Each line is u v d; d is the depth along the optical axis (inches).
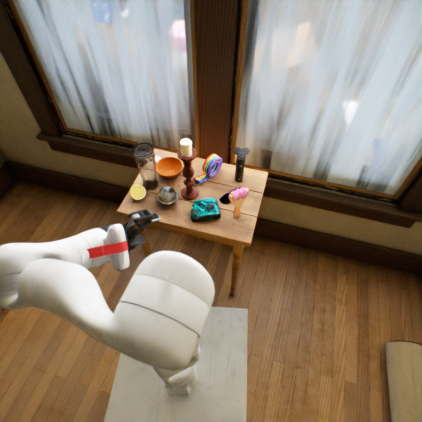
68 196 83.67
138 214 27.40
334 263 73.89
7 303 18.56
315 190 61.22
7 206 81.01
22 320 63.64
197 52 45.83
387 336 64.01
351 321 65.65
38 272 16.74
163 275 12.30
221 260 73.41
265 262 73.46
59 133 67.63
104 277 69.89
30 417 53.80
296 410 55.67
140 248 74.68
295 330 64.15
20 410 54.37
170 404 34.85
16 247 19.18
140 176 55.56
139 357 11.49
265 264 73.14
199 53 45.87
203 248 75.23
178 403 34.93
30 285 16.56
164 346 11.24
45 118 64.91
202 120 54.95
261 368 59.63
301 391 57.50
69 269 16.38
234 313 41.29
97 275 70.13
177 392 34.09
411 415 50.60
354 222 65.85
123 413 34.20
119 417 33.97
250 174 56.73
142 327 11.30
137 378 36.31
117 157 68.64
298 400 56.61
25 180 85.89
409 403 51.65
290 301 67.87
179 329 11.67
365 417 55.36
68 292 14.92
